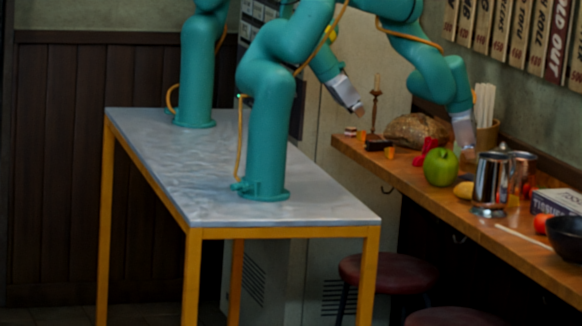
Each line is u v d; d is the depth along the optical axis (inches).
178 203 129.26
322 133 170.53
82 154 202.36
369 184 174.30
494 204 133.94
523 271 122.81
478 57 158.91
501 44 151.31
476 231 130.98
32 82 197.38
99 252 169.65
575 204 132.21
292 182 139.57
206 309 210.21
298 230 127.43
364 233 129.33
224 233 125.52
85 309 206.11
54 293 205.51
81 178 203.18
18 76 196.57
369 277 130.49
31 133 199.10
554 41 140.54
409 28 136.10
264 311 181.86
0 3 195.67
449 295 166.12
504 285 153.67
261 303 182.92
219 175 140.05
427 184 144.92
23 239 202.46
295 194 135.34
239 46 190.33
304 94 168.61
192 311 126.42
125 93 202.30
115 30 199.58
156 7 200.75
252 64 132.57
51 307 205.71
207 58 158.20
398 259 161.93
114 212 206.10
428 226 171.52
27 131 198.84
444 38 163.98
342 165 172.45
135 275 209.56
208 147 151.00
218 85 206.75
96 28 198.59
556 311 143.40
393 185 148.22
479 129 149.47
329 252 174.75
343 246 175.19
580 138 138.99
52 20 196.22
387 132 160.67
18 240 202.25
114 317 204.15
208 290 213.56
